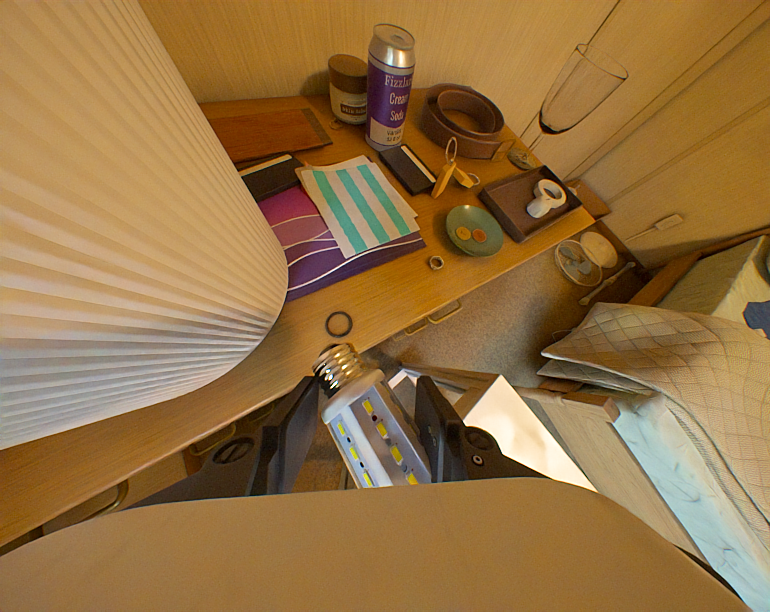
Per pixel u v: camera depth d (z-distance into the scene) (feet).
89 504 1.487
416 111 1.263
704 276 3.369
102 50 0.166
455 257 0.905
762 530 1.559
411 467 0.241
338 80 0.923
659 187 4.549
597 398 2.089
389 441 0.326
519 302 4.305
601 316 2.955
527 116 2.262
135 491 1.775
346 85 0.931
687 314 2.361
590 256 5.118
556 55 1.719
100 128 0.169
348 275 0.762
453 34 1.223
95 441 0.481
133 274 0.224
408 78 0.799
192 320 0.333
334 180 0.899
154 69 0.220
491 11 1.209
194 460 2.392
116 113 0.179
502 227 1.037
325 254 0.774
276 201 0.815
